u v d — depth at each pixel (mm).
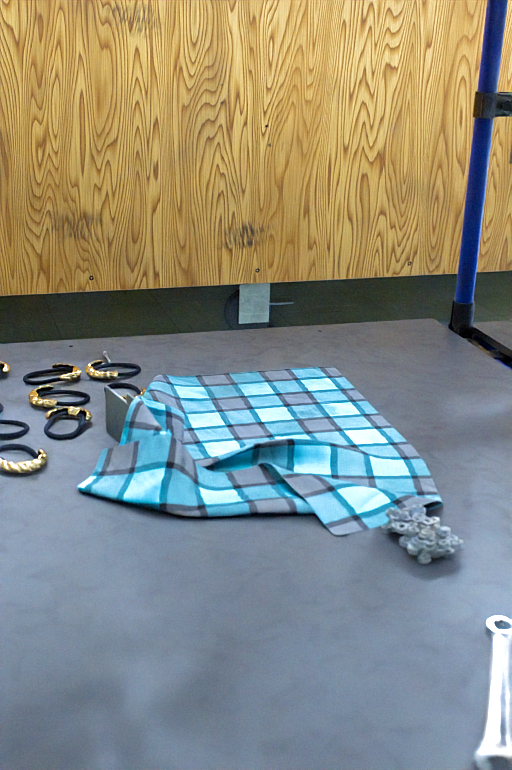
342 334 1549
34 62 1679
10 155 1718
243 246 1892
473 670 791
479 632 839
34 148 1725
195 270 1881
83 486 1039
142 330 2029
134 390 1305
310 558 938
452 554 947
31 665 779
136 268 1848
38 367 1375
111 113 1742
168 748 700
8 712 729
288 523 998
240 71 1780
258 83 1796
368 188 1923
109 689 756
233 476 1084
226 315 1992
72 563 917
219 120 1798
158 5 1703
